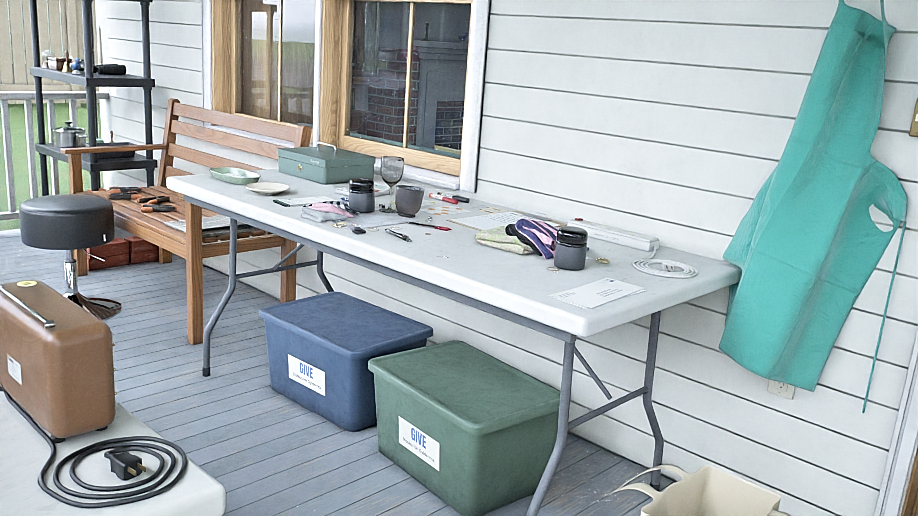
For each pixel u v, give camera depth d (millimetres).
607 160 2537
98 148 4001
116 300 3785
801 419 2223
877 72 1946
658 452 2412
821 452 2198
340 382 2671
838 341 2124
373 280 3429
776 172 2016
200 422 2694
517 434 2264
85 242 3405
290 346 2826
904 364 2019
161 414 2730
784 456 2272
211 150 4201
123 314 3615
